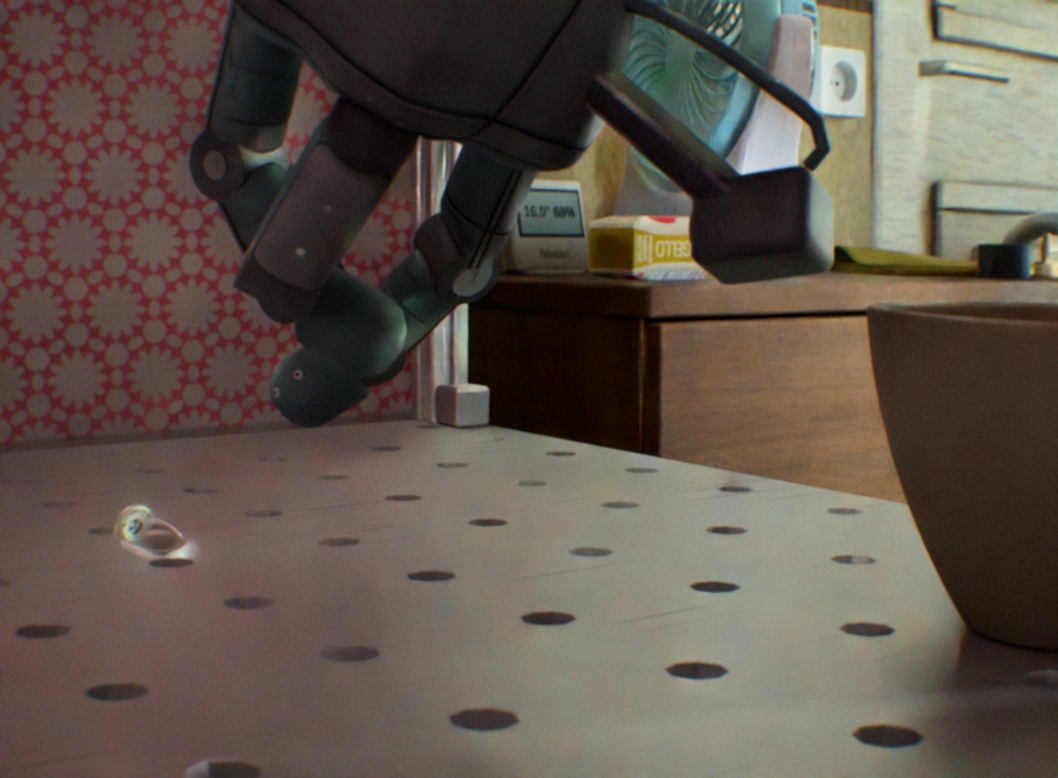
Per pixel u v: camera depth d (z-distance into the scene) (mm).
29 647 297
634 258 935
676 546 408
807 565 384
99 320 592
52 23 566
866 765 235
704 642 310
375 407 675
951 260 1289
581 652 303
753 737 250
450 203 357
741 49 1035
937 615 331
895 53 1453
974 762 235
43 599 338
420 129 280
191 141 608
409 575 373
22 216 568
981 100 1662
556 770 234
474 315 1027
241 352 632
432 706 266
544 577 370
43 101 567
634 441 895
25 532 416
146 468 539
